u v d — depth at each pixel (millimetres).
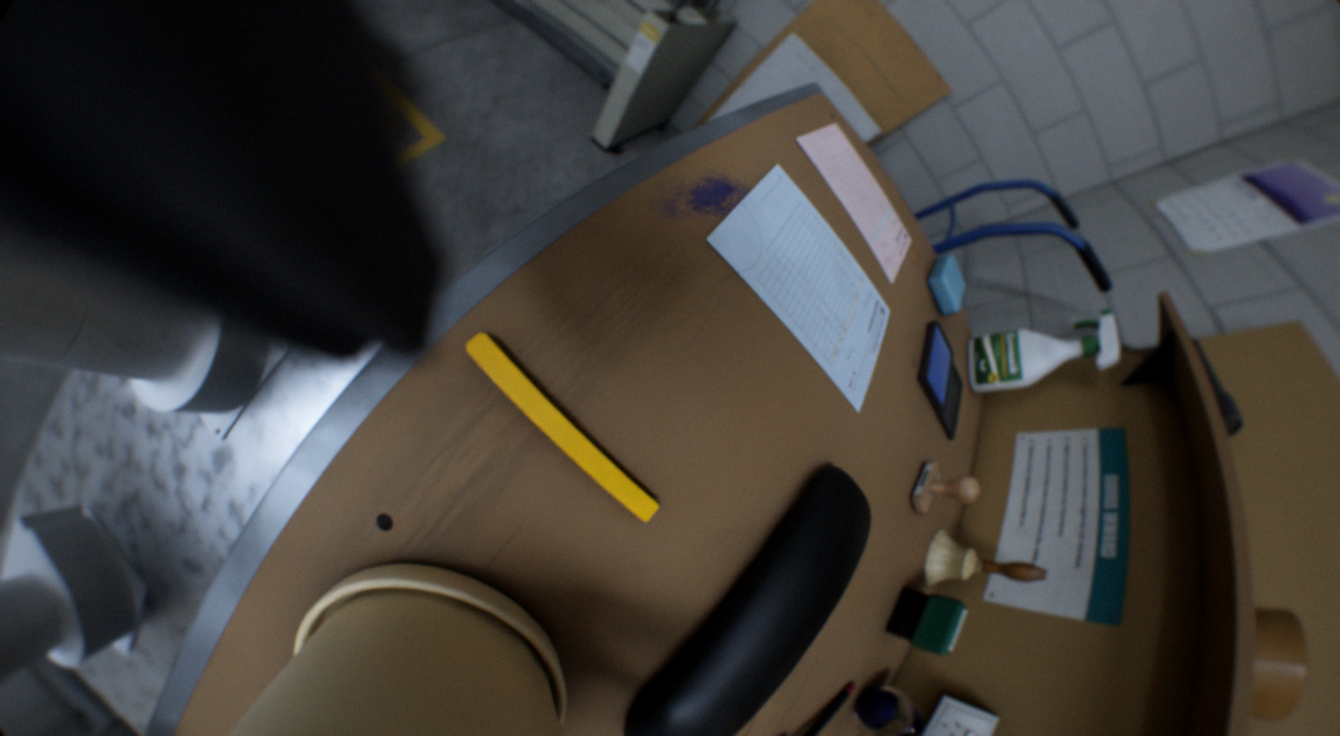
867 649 271
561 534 163
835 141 358
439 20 889
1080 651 143
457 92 941
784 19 757
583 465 162
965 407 444
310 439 110
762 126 291
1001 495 371
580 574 164
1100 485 238
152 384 76
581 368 181
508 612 124
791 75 856
